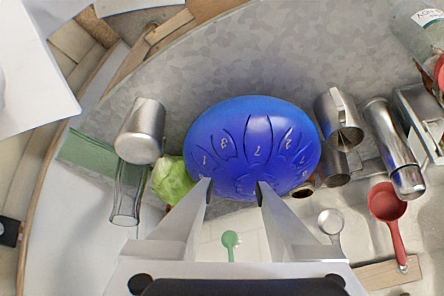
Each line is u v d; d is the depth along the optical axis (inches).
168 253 2.35
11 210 11.95
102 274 21.11
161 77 11.31
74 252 17.83
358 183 26.60
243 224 29.85
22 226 13.17
